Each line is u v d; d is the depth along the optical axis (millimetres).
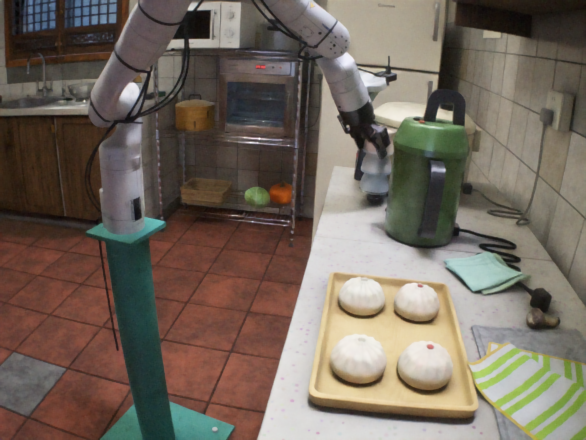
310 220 3118
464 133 850
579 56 834
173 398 1533
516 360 557
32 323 1842
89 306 2018
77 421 1366
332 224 1004
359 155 1180
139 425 1248
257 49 2700
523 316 685
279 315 2065
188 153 3113
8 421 1298
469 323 668
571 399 484
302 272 2444
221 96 2481
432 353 524
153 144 2670
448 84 2412
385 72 967
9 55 3008
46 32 2898
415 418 488
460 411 473
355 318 665
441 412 478
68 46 2931
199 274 2368
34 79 3073
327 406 500
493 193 1280
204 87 2915
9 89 3135
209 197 2810
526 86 1184
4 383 1464
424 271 821
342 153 2235
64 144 2567
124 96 879
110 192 946
